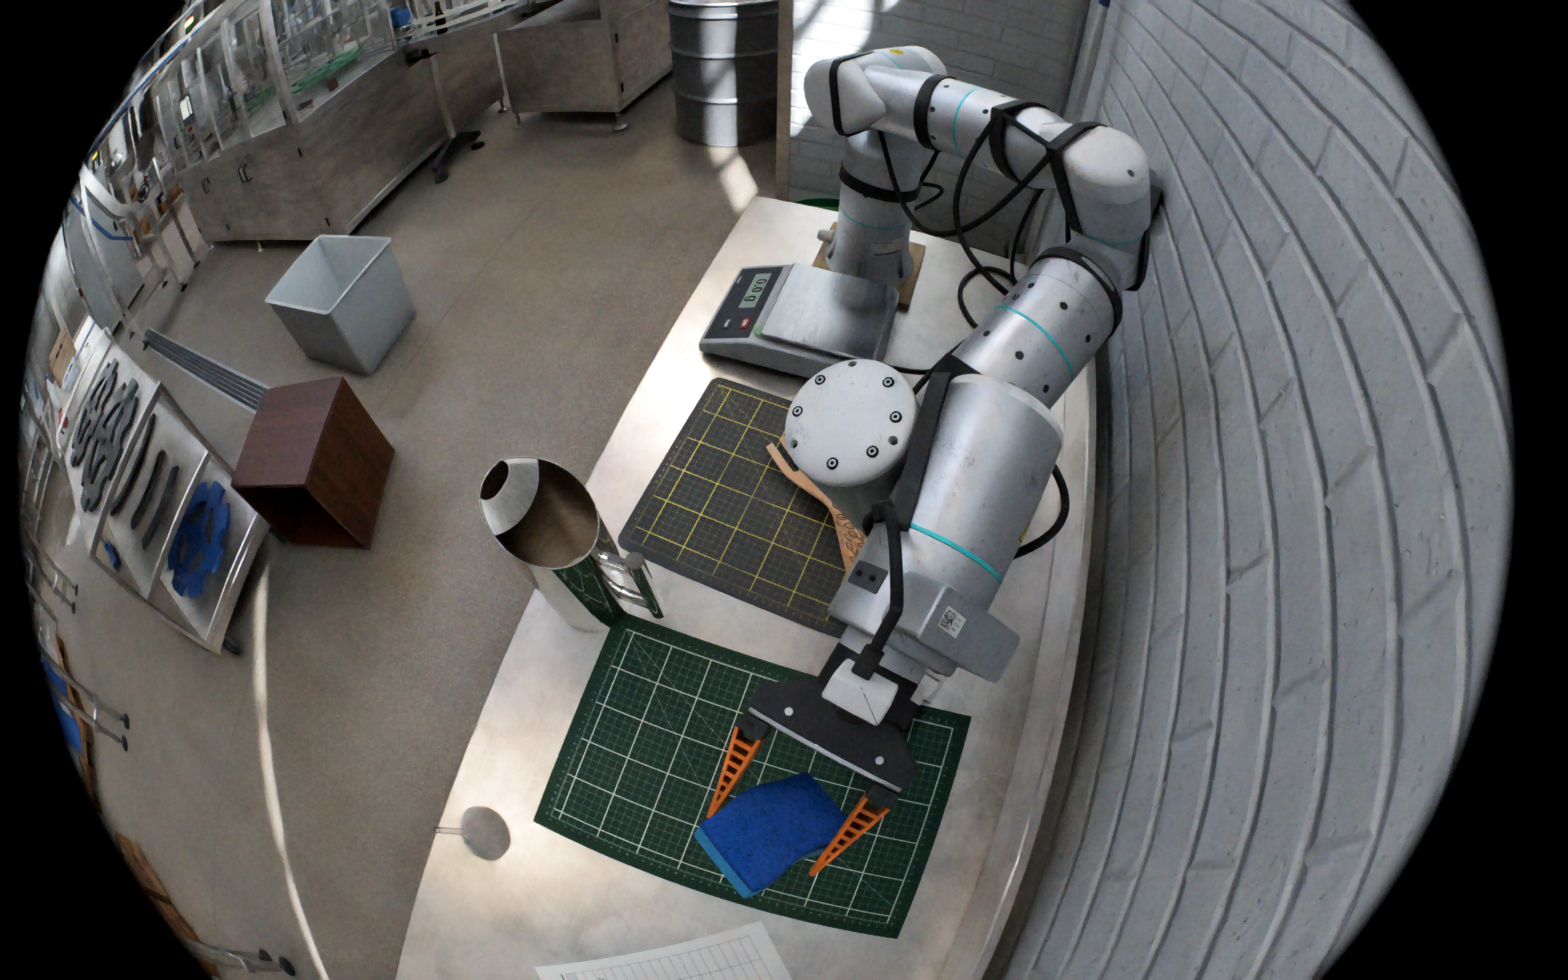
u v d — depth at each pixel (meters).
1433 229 0.121
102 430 0.898
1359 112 0.178
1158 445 0.680
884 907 0.571
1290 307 0.376
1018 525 0.392
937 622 0.344
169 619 1.101
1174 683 0.475
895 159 0.829
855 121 0.720
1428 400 0.165
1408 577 0.173
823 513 0.836
